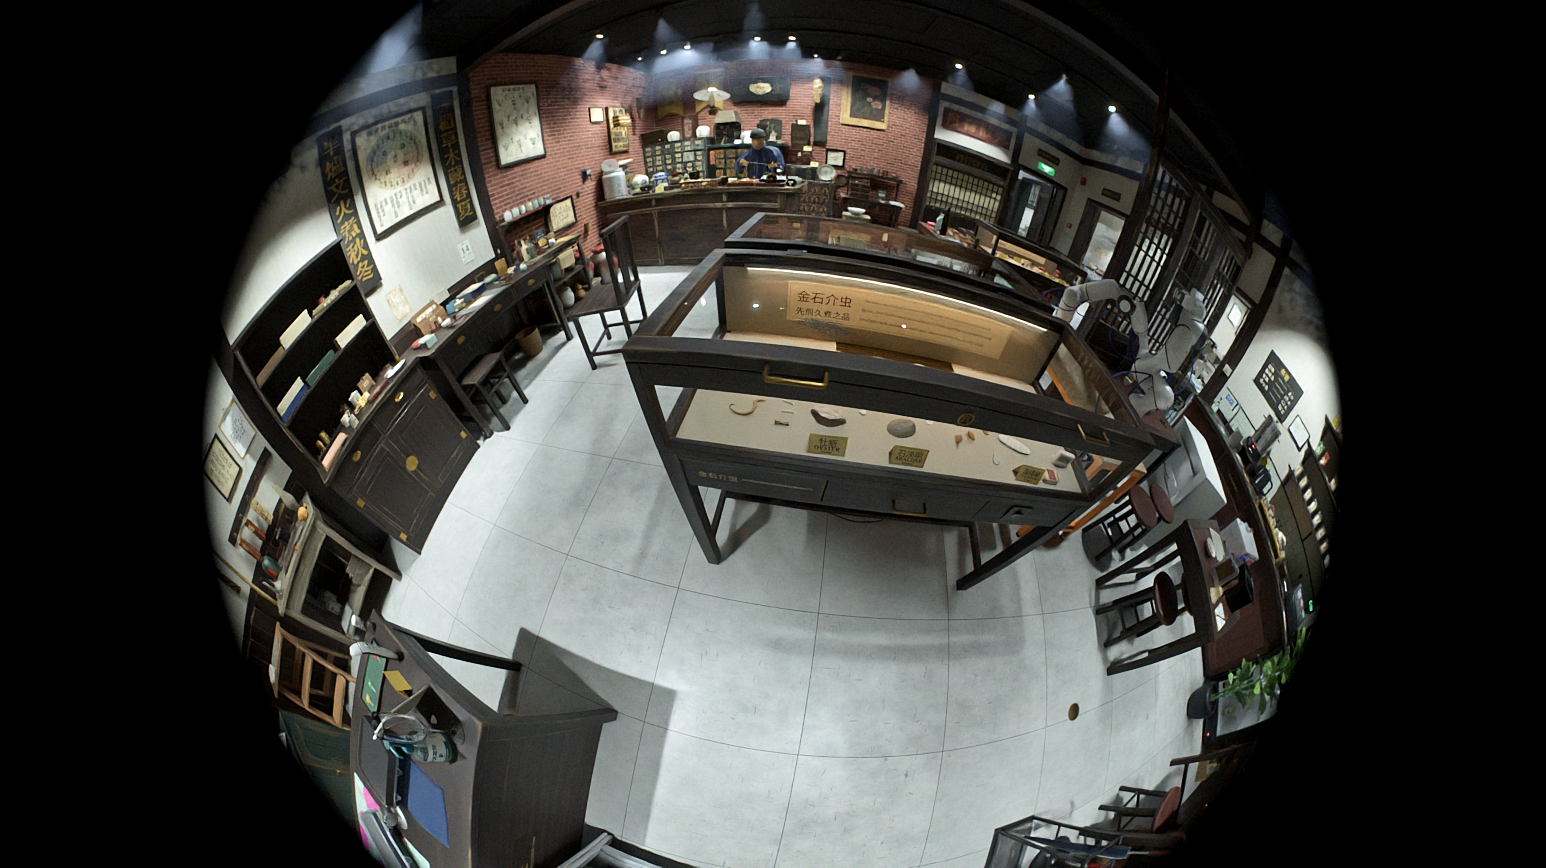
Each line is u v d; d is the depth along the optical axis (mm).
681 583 1271
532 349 2289
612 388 2045
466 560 1196
